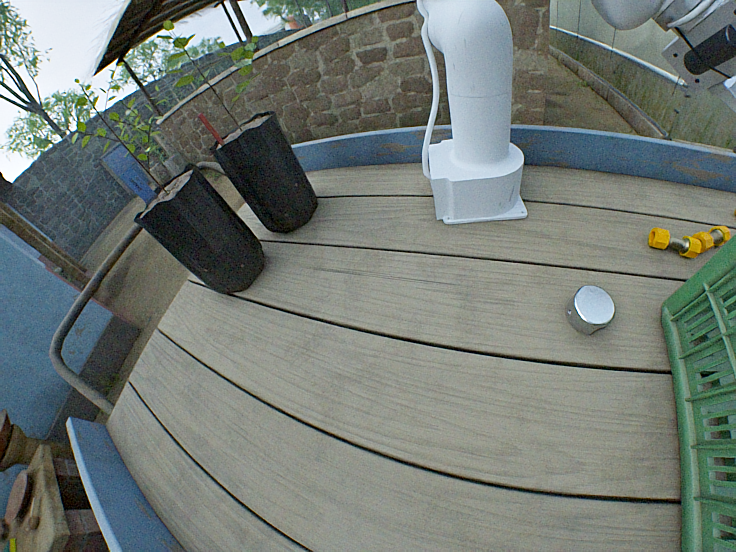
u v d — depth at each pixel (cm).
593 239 27.6
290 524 17.3
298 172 40.7
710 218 21.9
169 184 31.7
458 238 34.2
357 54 162.0
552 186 35.4
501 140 27.2
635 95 141.7
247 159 33.1
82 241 434.2
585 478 13.8
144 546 12.8
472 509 15.4
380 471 19.5
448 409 21.7
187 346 35.5
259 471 21.3
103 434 25.9
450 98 26.2
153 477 21.9
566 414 17.8
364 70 172.6
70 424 21.8
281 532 17.2
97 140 424.0
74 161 380.7
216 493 20.1
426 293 30.3
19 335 75.3
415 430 21.3
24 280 79.5
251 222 52.8
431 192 41.8
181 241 28.8
